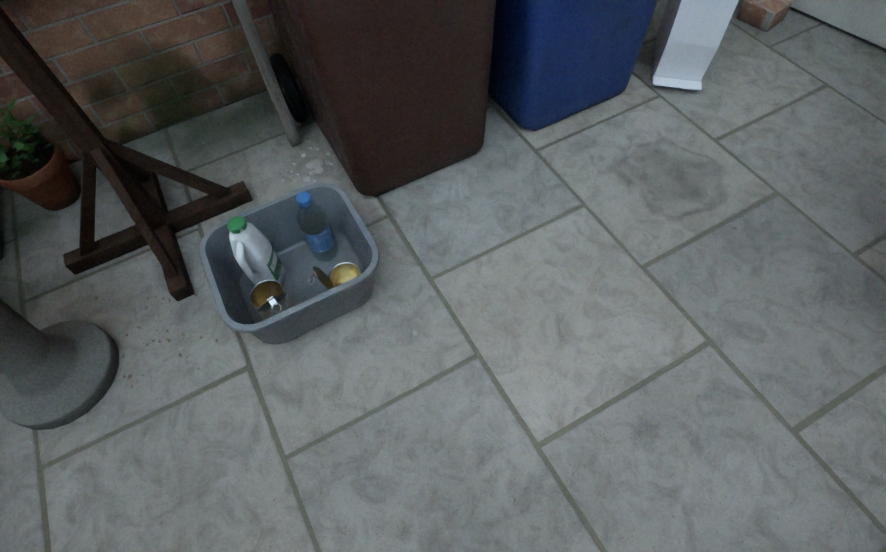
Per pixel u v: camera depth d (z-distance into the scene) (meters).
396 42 1.050
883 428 1.018
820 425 1.027
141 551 0.968
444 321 1.196
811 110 1.507
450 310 1.214
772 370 1.093
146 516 1.001
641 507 0.965
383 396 1.107
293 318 1.103
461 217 1.358
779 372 1.090
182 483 1.031
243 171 1.490
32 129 1.307
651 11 1.345
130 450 1.073
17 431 1.106
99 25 1.324
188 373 1.158
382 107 1.165
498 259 1.282
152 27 1.386
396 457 1.038
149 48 1.421
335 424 1.080
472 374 1.124
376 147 1.252
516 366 1.130
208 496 1.015
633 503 0.969
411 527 0.967
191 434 1.085
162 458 1.060
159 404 1.122
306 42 1.011
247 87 1.645
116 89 1.458
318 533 0.970
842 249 1.245
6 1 1.199
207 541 0.971
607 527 0.950
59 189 1.394
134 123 1.554
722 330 1.149
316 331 1.199
